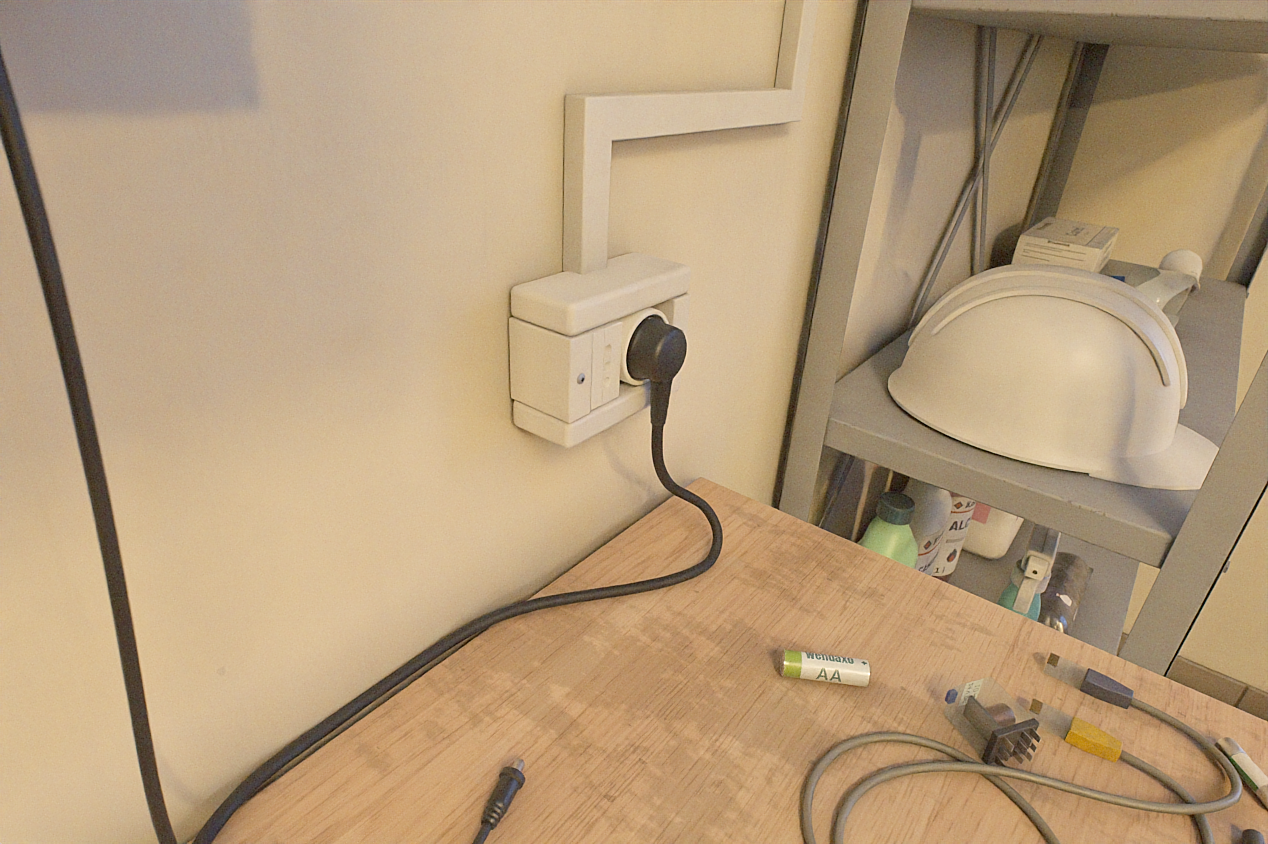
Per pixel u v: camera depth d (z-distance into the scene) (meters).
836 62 0.595
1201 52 1.258
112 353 0.248
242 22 0.247
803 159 0.605
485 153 0.345
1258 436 0.519
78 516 0.256
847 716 0.404
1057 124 1.382
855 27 0.602
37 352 0.232
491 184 0.354
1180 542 0.572
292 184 0.278
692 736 0.386
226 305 0.273
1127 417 0.639
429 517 0.394
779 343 0.688
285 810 0.337
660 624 0.458
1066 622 0.939
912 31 0.697
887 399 0.770
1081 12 0.502
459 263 0.354
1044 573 0.689
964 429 0.689
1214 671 1.574
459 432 0.391
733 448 0.682
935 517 0.885
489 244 0.365
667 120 0.421
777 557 0.524
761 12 0.488
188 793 0.330
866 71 0.593
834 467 0.958
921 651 0.451
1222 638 1.546
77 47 0.215
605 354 0.396
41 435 0.240
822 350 0.700
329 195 0.291
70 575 0.261
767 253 0.608
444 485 0.395
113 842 0.308
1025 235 1.213
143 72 0.230
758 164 0.549
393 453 0.360
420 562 0.400
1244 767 0.380
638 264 0.430
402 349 0.344
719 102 0.456
